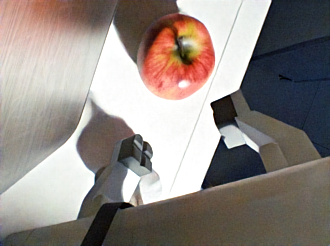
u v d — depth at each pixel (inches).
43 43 2.13
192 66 5.49
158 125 7.79
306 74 40.63
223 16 7.78
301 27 30.56
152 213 2.18
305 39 29.22
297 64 37.40
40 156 3.41
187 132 8.10
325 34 26.04
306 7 30.51
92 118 7.20
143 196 6.23
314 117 54.25
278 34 35.52
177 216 1.97
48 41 2.23
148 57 5.39
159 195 6.77
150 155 4.32
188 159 8.27
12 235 3.54
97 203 3.23
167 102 7.75
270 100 50.23
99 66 7.02
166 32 5.14
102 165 7.51
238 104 3.01
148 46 5.38
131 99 7.43
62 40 2.64
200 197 2.00
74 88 4.13
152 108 7.65
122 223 2.30
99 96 7.16
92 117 7.20
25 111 2.23
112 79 7.18
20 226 7.12
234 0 7.79
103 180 3.58
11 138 2.09
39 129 2.86
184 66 5.42
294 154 2.03
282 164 2.03
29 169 3.26
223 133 3.16
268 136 2.35
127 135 7.57
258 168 52.19
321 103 54.18
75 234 2.60
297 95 51.94
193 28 5.20
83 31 3.43
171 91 5.68
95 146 7.36
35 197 7.12
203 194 2.01
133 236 2.10
